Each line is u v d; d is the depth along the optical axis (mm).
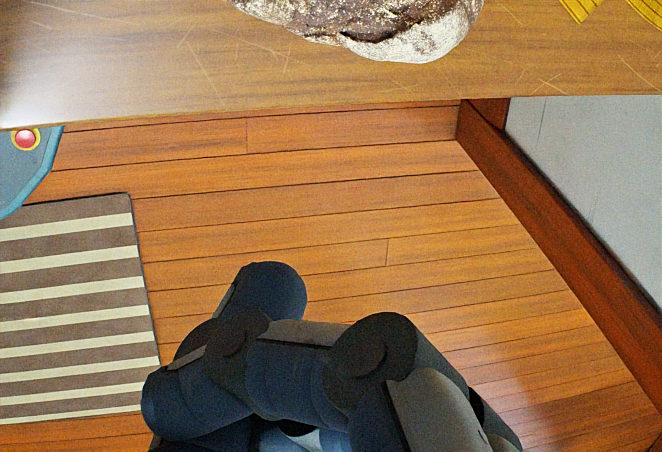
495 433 98
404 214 1611
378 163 1514
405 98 440
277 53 401
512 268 1804
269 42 396
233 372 105
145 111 400
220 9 378
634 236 969
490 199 1652
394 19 303
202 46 387
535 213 1211
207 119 1354
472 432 78
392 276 1710
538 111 1204
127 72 384
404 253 1678
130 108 397
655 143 902
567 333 2026
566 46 447
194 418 112
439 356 91
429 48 318
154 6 367
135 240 1463
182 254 1519
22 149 1028
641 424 2505
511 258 1782
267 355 103
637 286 969
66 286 1482
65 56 368
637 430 2524
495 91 453
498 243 1739
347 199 1547
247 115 1372
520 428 2258
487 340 1943
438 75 436
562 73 458
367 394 85
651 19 449
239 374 104
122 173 1371
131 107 397
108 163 1351
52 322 1527
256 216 1512
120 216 1421
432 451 74
